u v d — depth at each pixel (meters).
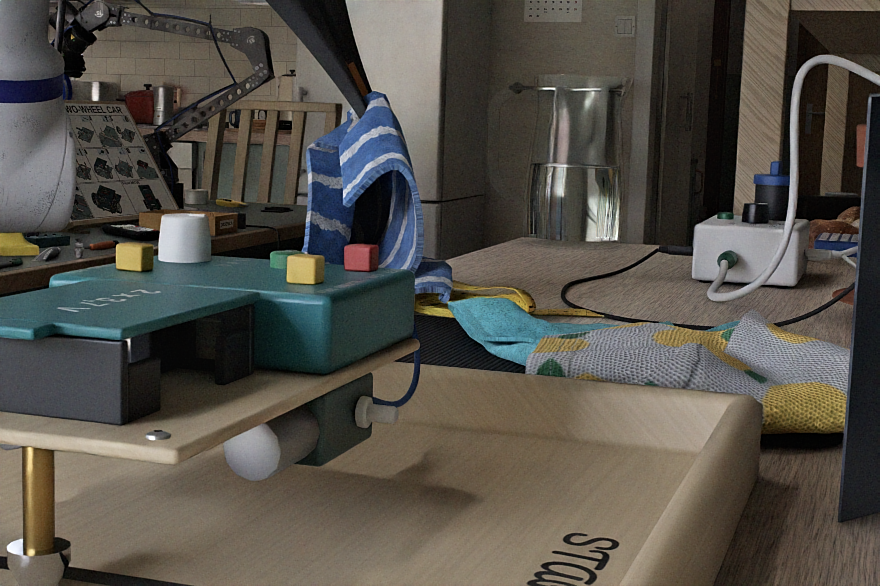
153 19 3.519
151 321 0.343
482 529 0.417
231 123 5.695
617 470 0.491
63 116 1.604
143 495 0.441
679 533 0.343
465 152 5.457
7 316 0.342
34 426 0.332
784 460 0.549
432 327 0.823
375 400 0.467
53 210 1.606
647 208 5.636
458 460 0.497
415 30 5.119
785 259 1.097
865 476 0.472
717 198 8.604
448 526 0.419
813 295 1.067
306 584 0.364
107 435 0.326
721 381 0.569
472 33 5.431
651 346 0.660
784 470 0.534
